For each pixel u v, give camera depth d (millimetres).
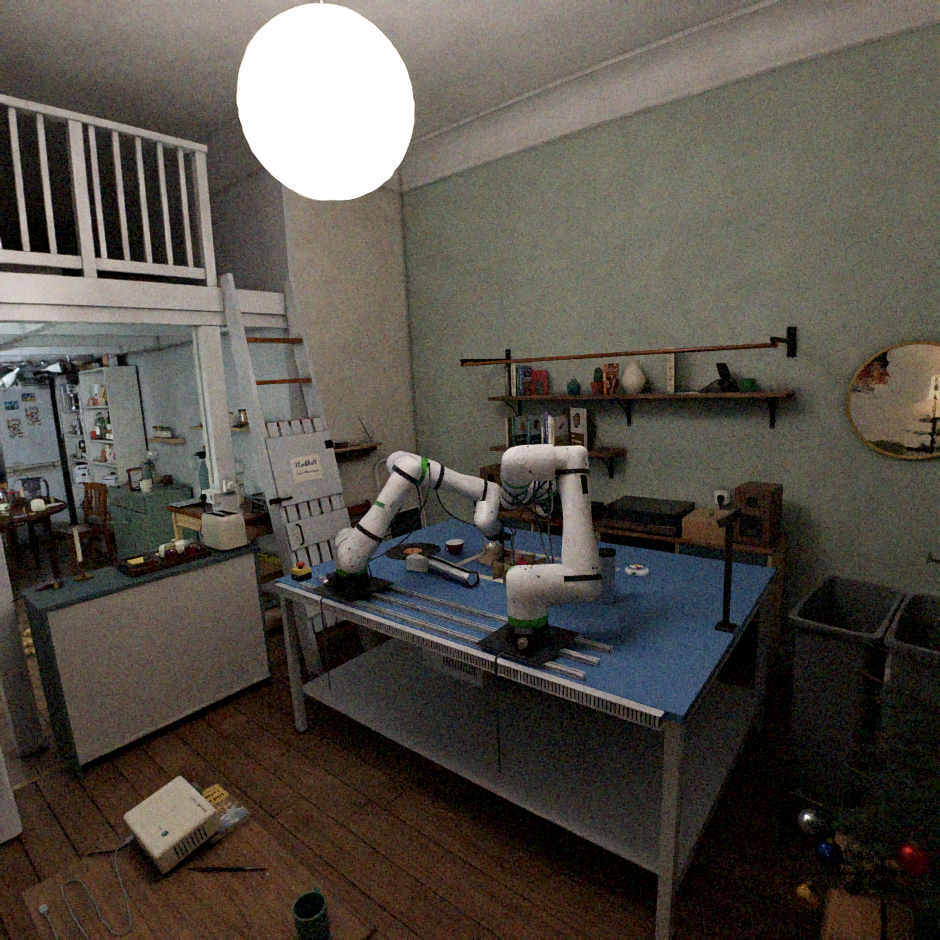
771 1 2370
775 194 2685
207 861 1485
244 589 3028
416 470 2181
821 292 2633
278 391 3823
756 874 1796
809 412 2751
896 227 2398
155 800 1591
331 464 3454
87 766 2507
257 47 1363
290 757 2553
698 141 2867
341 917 1309
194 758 2560
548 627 1820
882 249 2446
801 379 2751
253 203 3680
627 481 3445
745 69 2651
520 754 2166
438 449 4418
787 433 2831
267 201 3576
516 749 2197
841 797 1788
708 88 2780
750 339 2873
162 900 1360
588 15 2491
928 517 2494
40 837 2073
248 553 3032
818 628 1743
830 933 1197
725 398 3001
